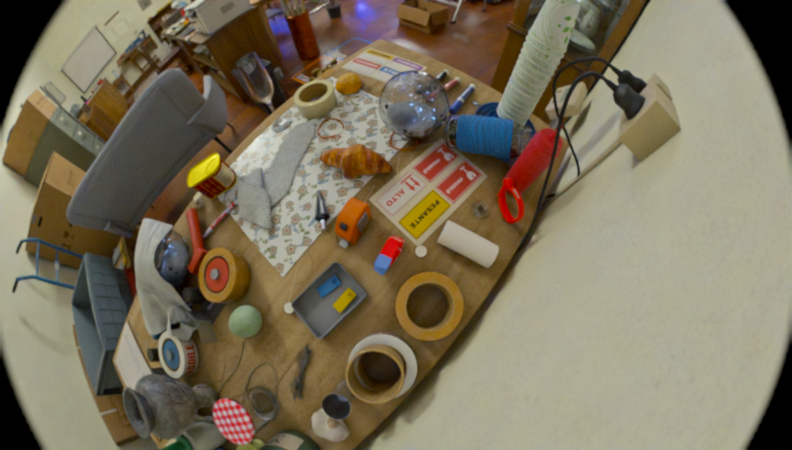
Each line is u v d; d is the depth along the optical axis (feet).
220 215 1.507
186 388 0.900
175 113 2.418
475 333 1.276
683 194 0.292
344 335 1.319
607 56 1.518
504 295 1.285
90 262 1.688
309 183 1.581
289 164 1.611
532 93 1.246
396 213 1.501
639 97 0.436
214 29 2.937
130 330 1.279
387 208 1.511
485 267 1.402
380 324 1.333
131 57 5.488
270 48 4.568
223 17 2.866
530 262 1.236
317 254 1.452
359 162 1.442
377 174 1.587
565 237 0.971
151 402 0.600
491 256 1.273
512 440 0.411
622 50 1.222
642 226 0.442
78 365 1.205
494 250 1.278
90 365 1.244
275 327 1.334
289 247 1.463
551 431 0.334
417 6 5.808
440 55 5.456
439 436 0.703
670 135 0.376
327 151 1.527
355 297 1.370
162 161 2.843
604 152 0.920
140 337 1.278
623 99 0.484
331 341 1.310
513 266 1.493
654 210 0.407
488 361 0.881
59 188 1.324
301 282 1.407
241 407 0.874
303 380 1.245
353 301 1.364
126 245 3.265
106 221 2.286
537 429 0.375
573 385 0.383
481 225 1.473
